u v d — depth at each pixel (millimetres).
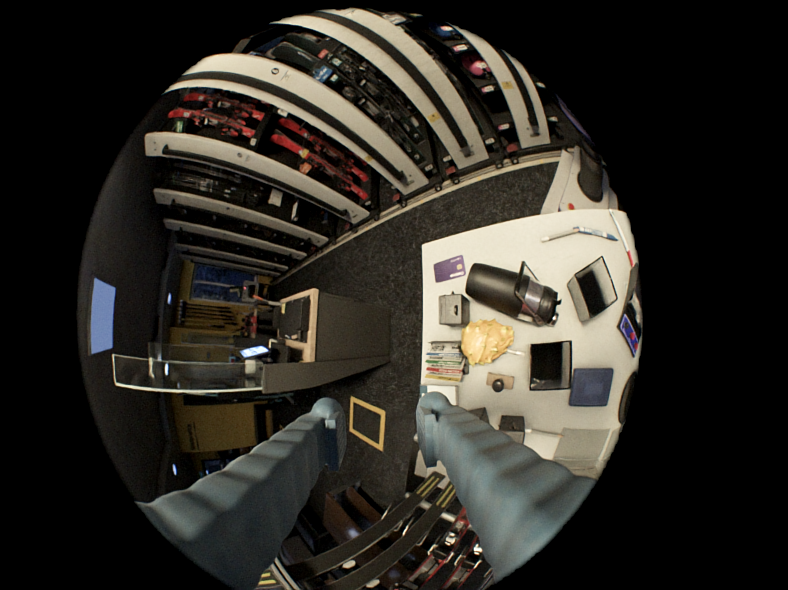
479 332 304
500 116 631
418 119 1283
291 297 1364
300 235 2260
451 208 1220
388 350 1570
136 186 742
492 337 290
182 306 3012
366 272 1900
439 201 1299
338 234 2398
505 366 317
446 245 444
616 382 102
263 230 2302
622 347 101
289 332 1328
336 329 1203
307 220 2323
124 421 760
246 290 3971
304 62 505
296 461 70
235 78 361
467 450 62
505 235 329
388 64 444
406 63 400
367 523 1311
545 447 213
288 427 109
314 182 1359
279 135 1063
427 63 396
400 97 1169
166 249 2312
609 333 139
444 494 743
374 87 822
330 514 1336
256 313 2653
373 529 535
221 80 347
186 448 2579
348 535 1113
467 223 1126
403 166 1147
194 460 3267
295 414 3024
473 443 64
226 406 3421
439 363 387
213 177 1457
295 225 2203
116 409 651
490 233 356
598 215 139
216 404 3260
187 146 694
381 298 1709
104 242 467
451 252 433
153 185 1127
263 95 563
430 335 463
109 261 632
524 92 273
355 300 1998
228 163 951
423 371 468
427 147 1220
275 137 1066
